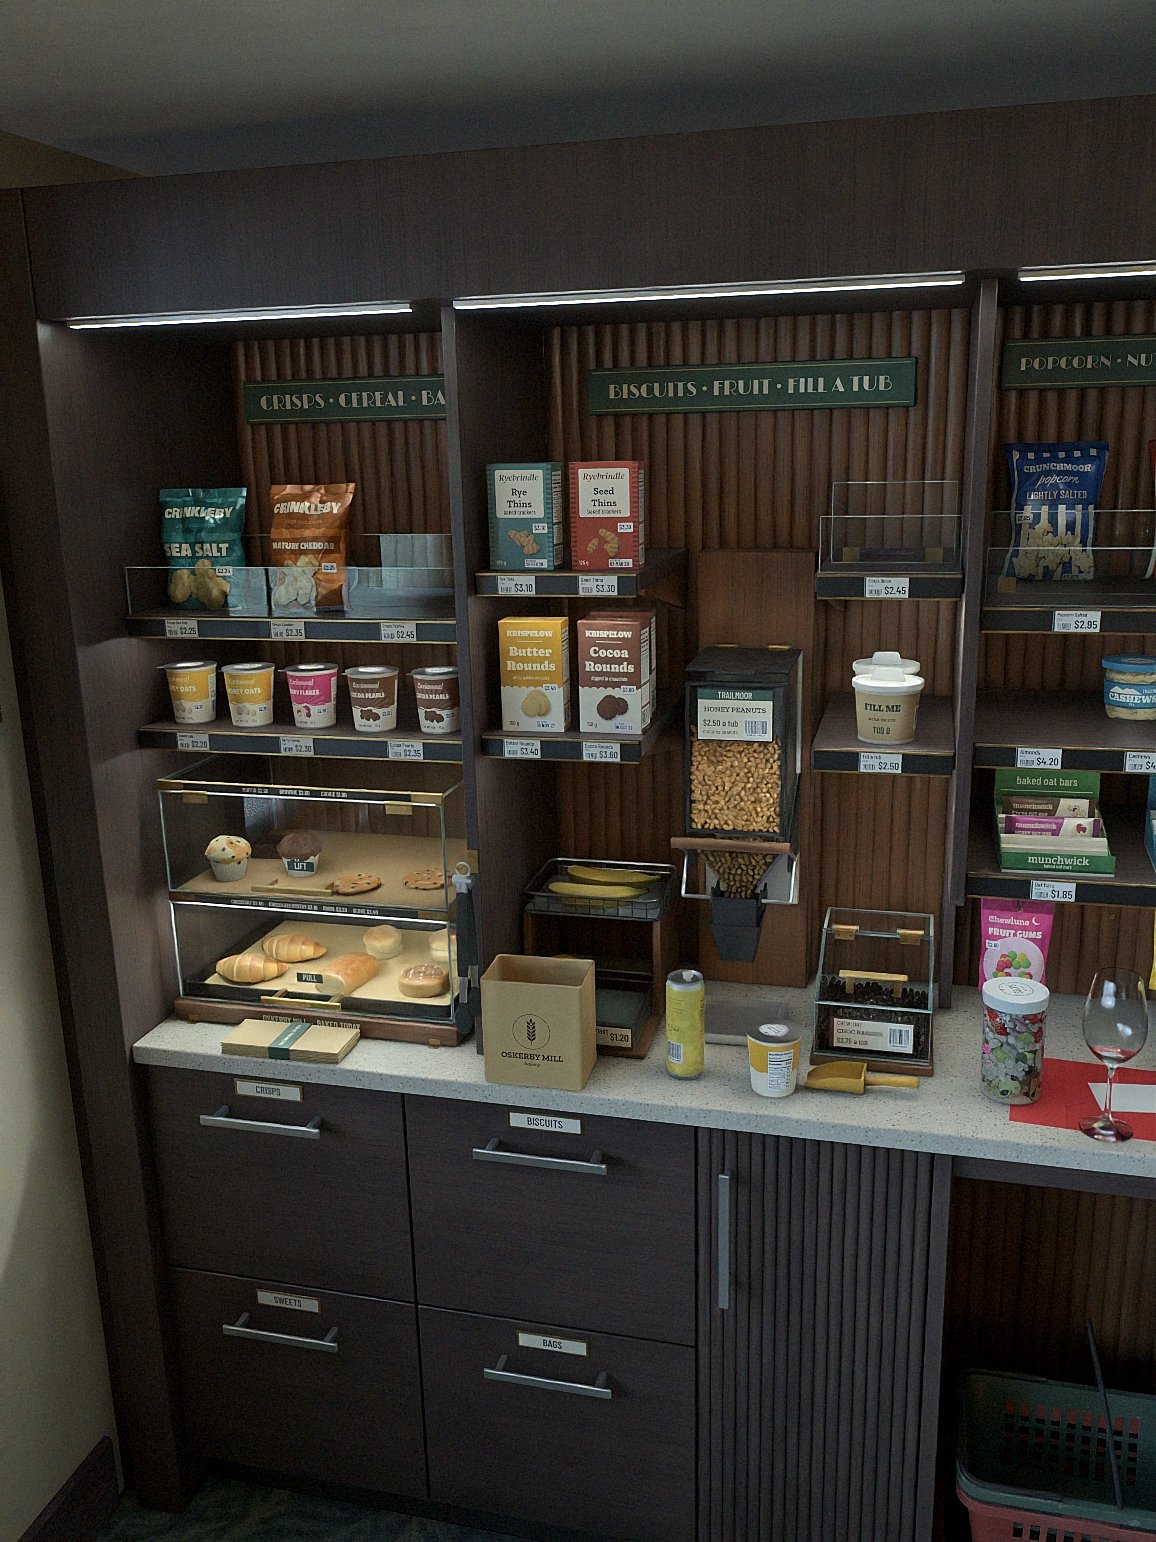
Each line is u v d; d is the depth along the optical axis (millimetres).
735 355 2065
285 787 2017
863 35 1547
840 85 1770
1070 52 1639
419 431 2231
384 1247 2079
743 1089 1896
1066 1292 2322
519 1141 1964
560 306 1788
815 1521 1999
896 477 2048
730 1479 2020
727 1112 1840
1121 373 1919
